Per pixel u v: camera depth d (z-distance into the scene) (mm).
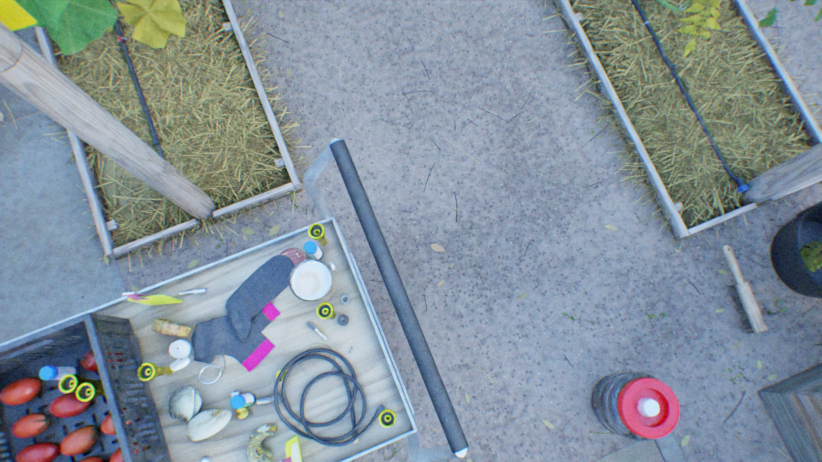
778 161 1932
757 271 1909
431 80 2040
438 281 1884
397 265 1894
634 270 1903
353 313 1244
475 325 1856
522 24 2093
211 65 1971
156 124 1929
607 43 2019
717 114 1960
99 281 1870
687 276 1901
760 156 1931
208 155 1904
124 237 1867
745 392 1822
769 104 1981
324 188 1948
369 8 2097
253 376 1212
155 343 1224
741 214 1950
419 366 857
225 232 1910
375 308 1862
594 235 1927
